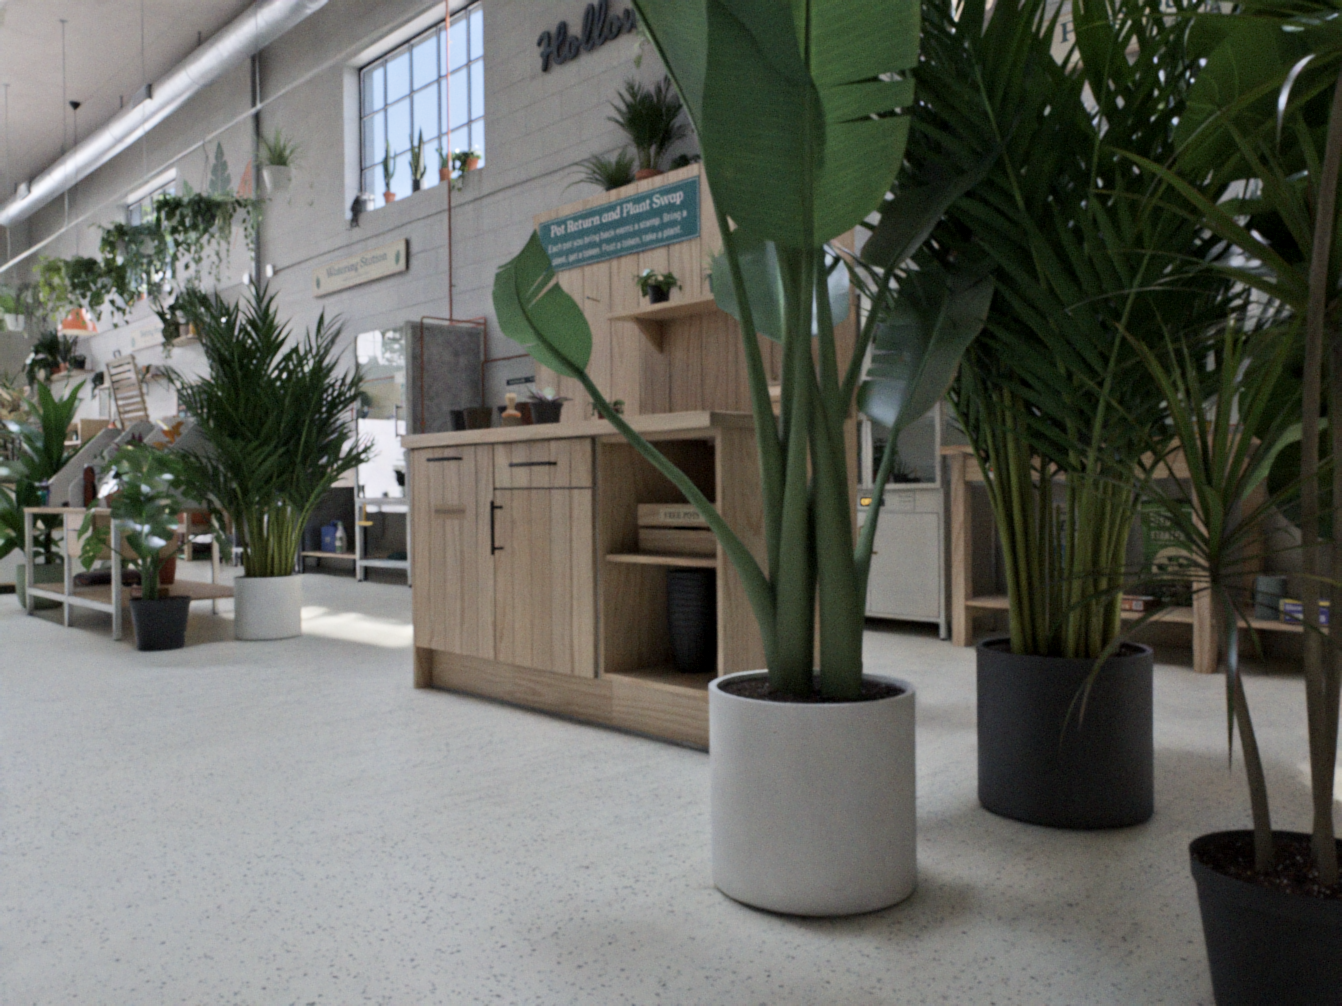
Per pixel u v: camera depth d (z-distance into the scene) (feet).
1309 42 5.613
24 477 21.392
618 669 10.243
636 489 10.404
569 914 5.780
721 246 10.782
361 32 31.355
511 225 26.163
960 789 8.084
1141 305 6.294
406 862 6.620
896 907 5.827
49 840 7.118
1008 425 7.428
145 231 28.957
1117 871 6.333
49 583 20.855
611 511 10.187
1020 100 6.866
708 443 11.066
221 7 33.996
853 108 5.251
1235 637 3.916
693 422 8.940
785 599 6.093
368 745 9.701
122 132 40.475
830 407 6.199
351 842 7.011
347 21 31.953
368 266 30.987
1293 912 4.002
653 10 5.389
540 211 25.325
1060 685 7.083
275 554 16.906
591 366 12.863
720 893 6.056
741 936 5.471
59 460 22.058
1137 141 6.425
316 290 33.350
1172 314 6.449
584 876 6.347
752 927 5.582
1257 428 6.884
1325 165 4.117
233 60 33.643
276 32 31.641
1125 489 7.239
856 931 5.517
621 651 10.270
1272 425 4.902
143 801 8.002
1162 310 6.385
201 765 9.049
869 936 5.454
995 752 7.412
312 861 6.657
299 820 7.495
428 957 5.264
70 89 40.716
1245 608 13.935
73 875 6.456
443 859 6.667
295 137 34.536
